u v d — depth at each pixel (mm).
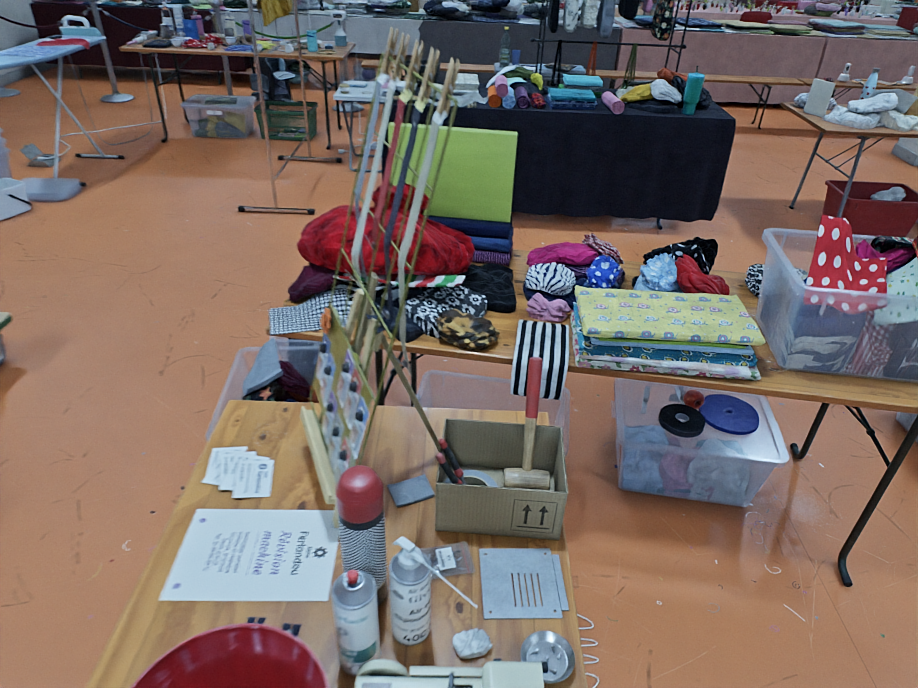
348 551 1054
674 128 4051
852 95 7355
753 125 6821
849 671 1875
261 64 6662
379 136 1116
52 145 5457
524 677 893
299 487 1374
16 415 2652
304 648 923
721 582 2110
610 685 1815
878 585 2123
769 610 2031
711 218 4359
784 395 1729
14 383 2822
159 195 4640
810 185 5330
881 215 4383
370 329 1141
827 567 2175
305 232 2033
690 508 2369
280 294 3542
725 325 1736
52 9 6994
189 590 1161
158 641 1080
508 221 2217
